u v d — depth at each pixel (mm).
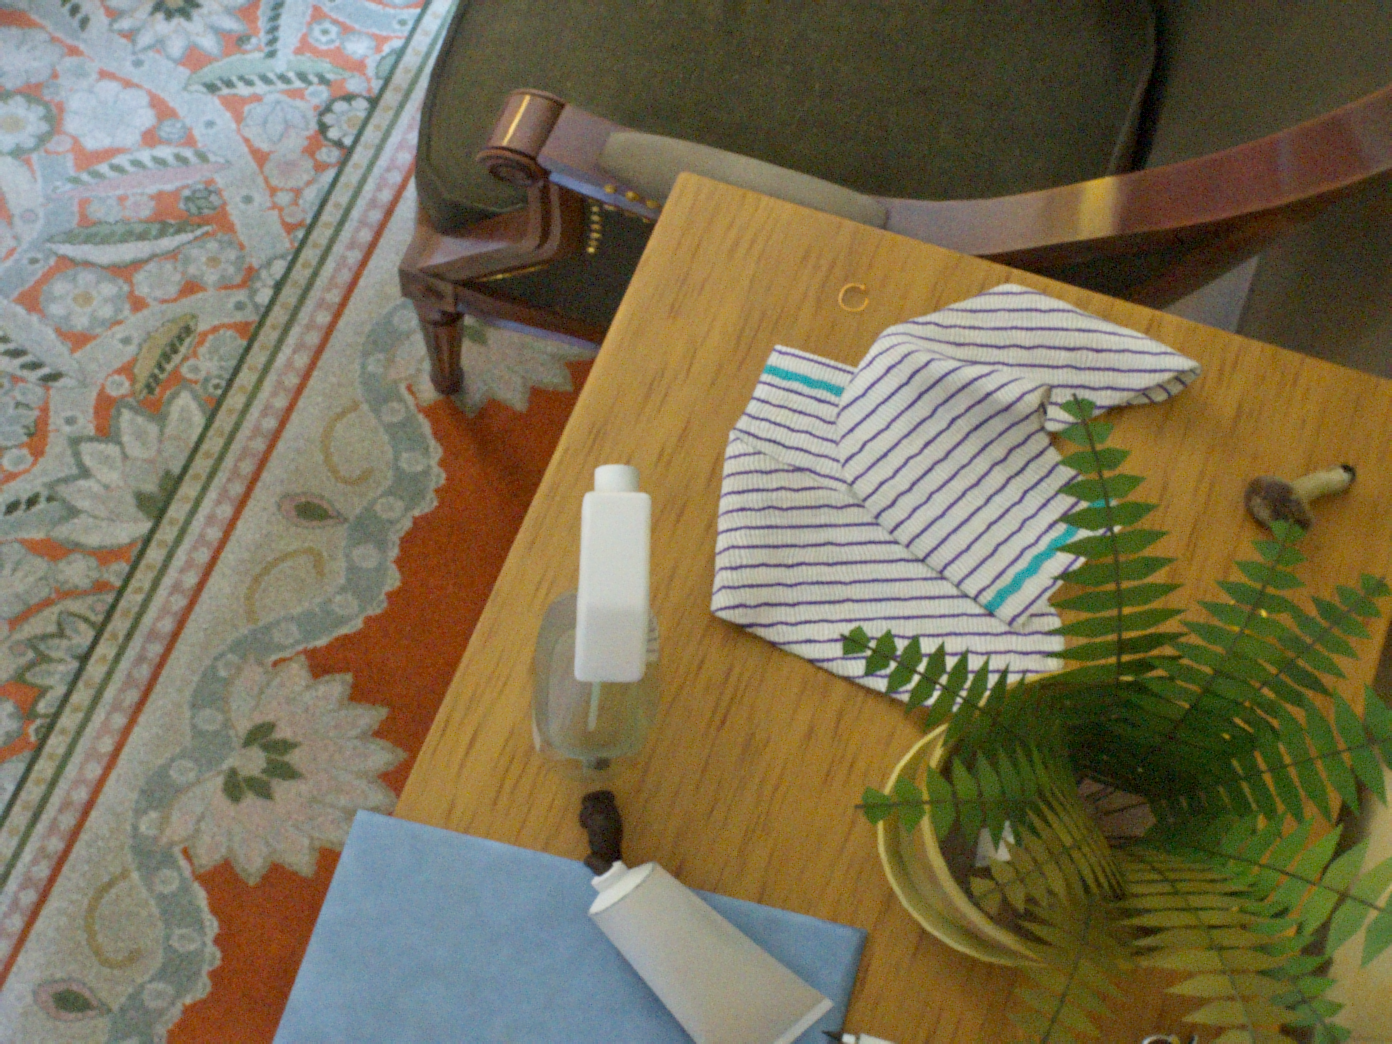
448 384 1676
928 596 896
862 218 1084
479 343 1731
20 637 1611
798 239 956
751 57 1352
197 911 1549
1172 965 606
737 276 946
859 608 891
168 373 1699
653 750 865
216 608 1632
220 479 1670
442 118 1348
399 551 1661
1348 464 938
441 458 1692
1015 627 892
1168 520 921
